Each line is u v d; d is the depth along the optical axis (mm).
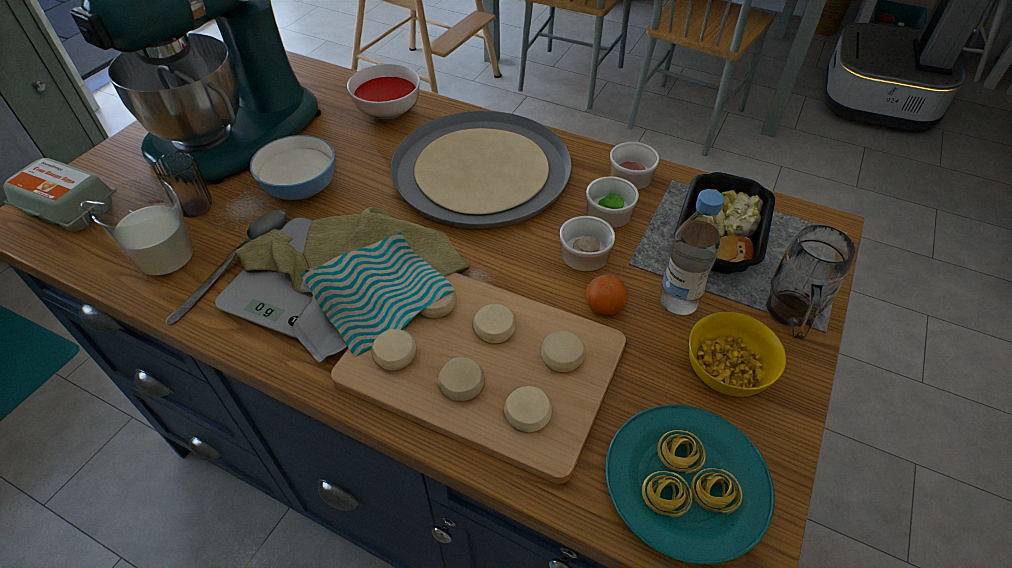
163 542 1624
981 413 1868
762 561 721
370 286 966
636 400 861
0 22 1994
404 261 1002
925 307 2138
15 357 2002
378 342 873
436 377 863
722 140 2768
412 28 3167
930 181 2579
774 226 1085
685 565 718
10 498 1703
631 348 919
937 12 2618
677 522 743
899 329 2076
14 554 1605
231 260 1018
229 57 1113
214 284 1003
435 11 3588
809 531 1640
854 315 2115
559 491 776
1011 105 2944
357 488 1147
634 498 754
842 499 1696
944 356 2004
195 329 944
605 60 3224
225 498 1701
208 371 1043
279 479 1366
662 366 898
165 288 998
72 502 1695
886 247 2328
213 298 984
